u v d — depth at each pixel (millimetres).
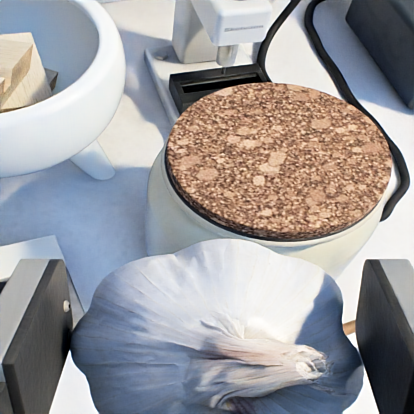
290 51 553
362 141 349
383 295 112
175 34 502
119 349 117
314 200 328
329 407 118
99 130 400
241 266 120
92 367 122
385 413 108
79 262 443
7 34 421
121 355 117
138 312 116
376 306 117
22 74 386
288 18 573
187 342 111
